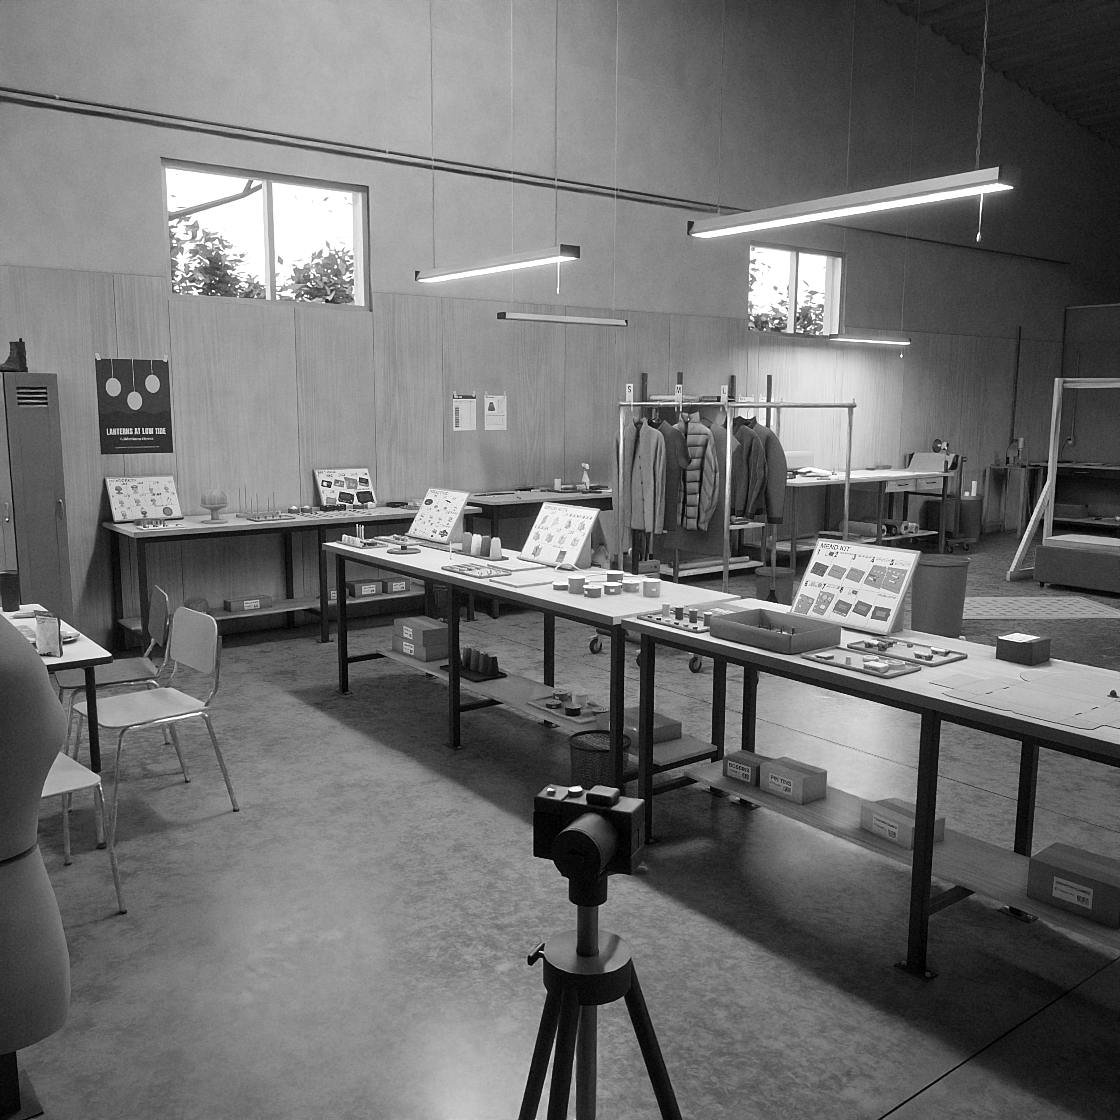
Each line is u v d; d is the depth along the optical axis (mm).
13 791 1538
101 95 6566
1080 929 2931
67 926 3351
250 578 7539
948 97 11868
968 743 5186
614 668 4058
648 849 3946
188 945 3238
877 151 11226
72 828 4111
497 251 8478
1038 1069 2658
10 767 1519
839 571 3866
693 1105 2516
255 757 4933
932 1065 2672
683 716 5604
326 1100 2527
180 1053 2705
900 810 3557
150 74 6724
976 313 12743
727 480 6169
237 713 5618
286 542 7601
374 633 7544
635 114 9165
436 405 8297
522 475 8892
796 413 10936
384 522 7433
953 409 12678
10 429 6065
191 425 7148
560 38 8592
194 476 7204
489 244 8424
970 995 2987
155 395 6978
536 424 8915
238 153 7125
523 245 8624
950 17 11286
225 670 6501
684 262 9732
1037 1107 2515
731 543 10579
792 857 3883
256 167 7211
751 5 9844
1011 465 13115
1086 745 2565
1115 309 13500
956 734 5325
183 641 4375
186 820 4194
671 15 9273
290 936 3296
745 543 10552
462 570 4933
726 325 10151
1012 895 3122
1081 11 10835
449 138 8087
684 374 9893
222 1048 2727
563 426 9094
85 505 6798
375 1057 2693
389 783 4608
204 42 6901
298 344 7540
